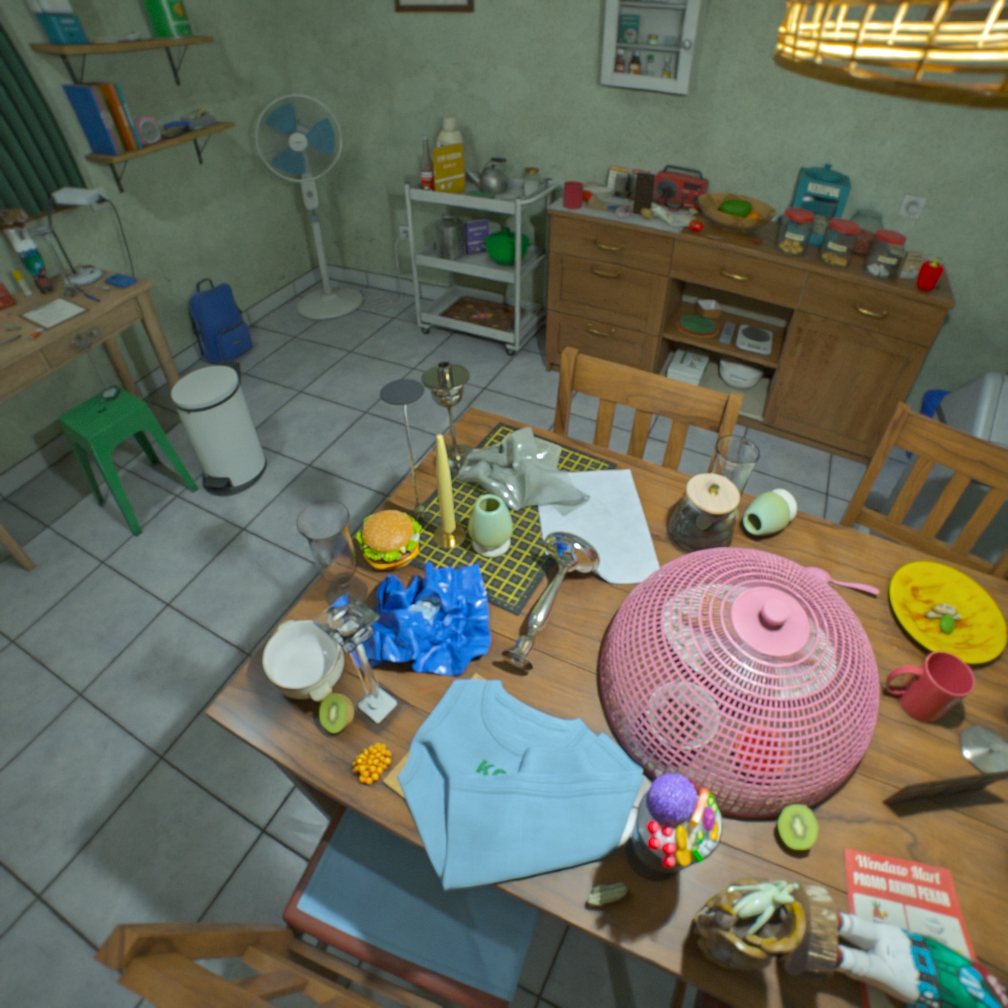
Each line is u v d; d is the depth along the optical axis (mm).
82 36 1913
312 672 935
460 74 2529
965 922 674
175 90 2376
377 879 959
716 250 2158
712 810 637
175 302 2780
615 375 1358
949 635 980
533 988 1178
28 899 1277
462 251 2910
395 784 814
